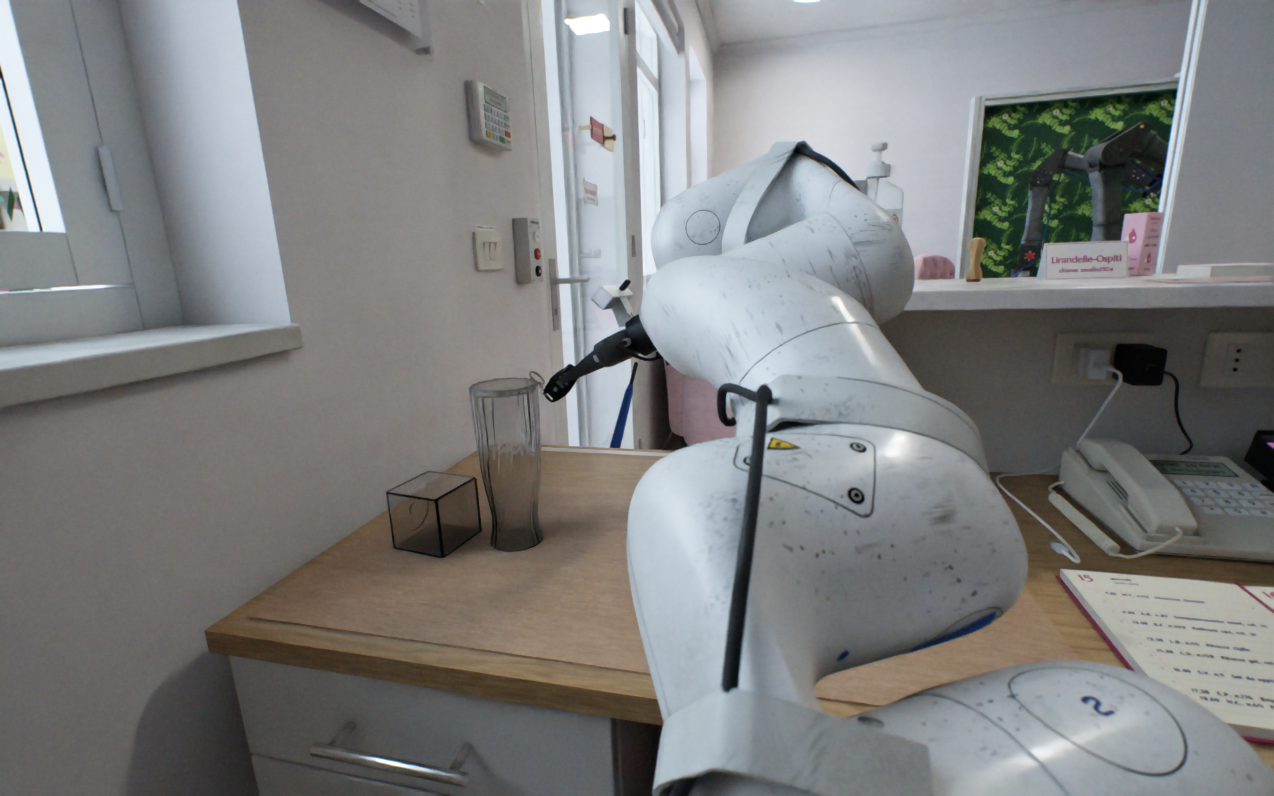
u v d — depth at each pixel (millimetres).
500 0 1281
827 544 192
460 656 534
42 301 634
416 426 1014
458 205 1131
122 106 707
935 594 203
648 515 213
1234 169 1123
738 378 287
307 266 771
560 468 1003
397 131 946
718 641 172
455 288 1127
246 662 601
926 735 171
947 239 5180
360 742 587
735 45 5182
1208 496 713
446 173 1088
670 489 207
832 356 259
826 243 361
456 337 1134
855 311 279
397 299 955
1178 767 161
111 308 700
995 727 172
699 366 327
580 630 560
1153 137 1475
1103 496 731
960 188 5066
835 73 5096
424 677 529
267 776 635
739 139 5406
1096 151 1518
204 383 635
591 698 489
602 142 1923
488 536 759
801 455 214
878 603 196
